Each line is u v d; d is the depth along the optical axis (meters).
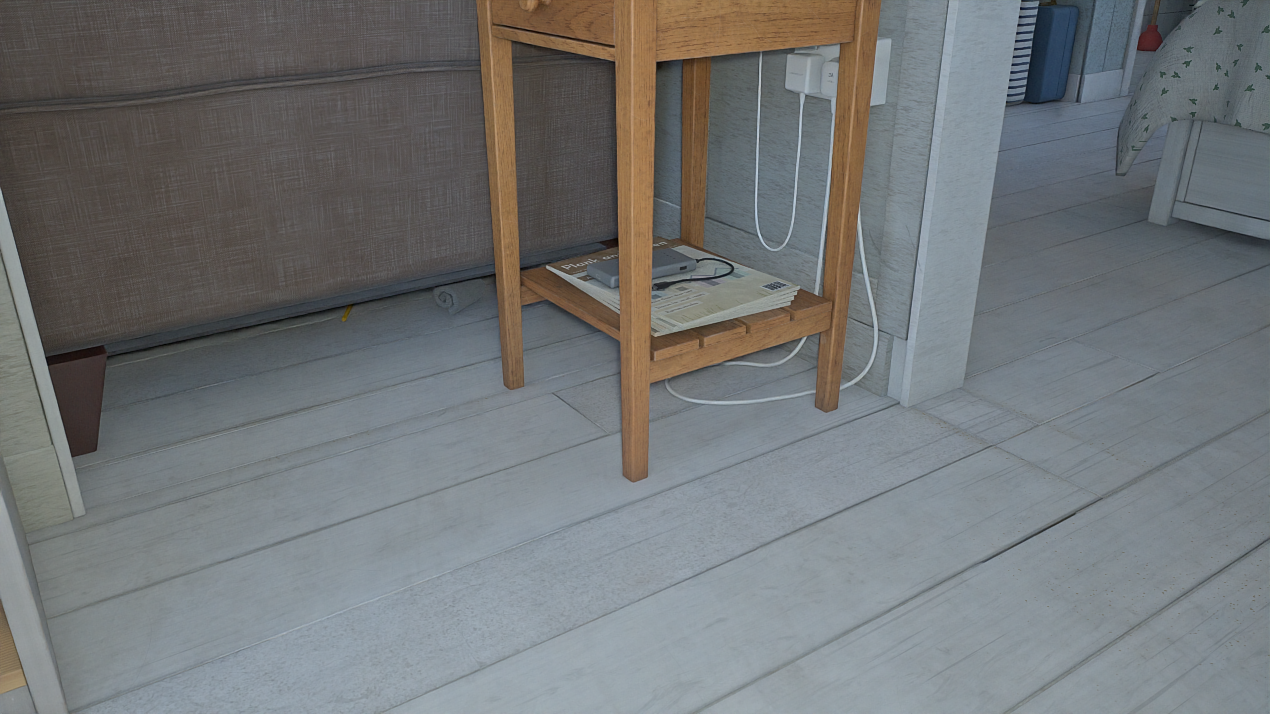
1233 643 0.969
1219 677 0.926
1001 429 1.365
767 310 1.306
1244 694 0.906
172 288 1.304
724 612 1.014
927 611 1.014
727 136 1.618
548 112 1.514
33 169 1.158
